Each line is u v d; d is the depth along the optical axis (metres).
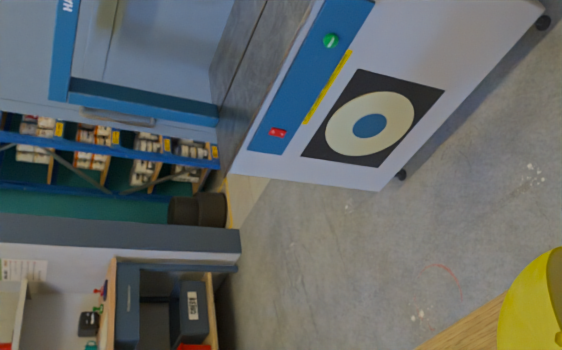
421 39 1.325
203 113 1.692
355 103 1.466
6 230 2.862
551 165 1.366
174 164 4.194
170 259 3.359
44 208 3.799
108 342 2.780
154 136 4.037
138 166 3.965
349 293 2.189
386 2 1.208
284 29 1.268
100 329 3.177
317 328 2.405
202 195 3.892
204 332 3.195
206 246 3.380
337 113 1.486
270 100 1.395
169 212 3.914
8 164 3.908
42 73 1.902
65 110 2.066
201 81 2.084
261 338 2.992
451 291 1.646
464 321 0.488
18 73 1.879
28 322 3.220
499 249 1.491
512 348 0.319
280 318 2.789
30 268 3.099
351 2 1.174
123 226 3.211
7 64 1.838
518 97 1.497
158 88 2.071
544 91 1.415
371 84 1.422
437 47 1.360
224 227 3.873
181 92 2.112
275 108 1.408
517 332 0.316
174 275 3.555
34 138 3.406
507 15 1.315
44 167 4.034
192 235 3.390
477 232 1.576
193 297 3.317
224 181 4.064
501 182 1.515
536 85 1.443
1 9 1.661
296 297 2.643
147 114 1.629
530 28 1.485
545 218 1.363
